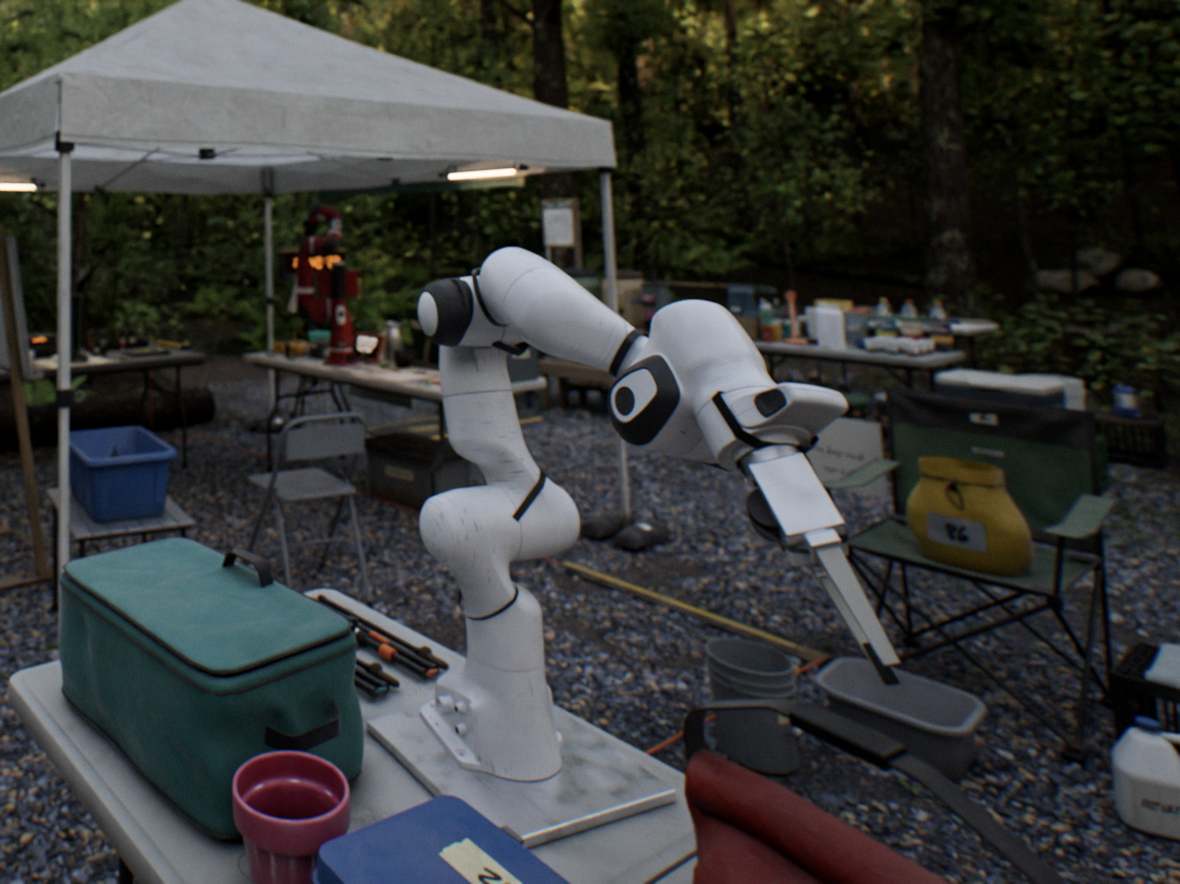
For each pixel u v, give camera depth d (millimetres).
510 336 1343
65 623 1496
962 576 2746
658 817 1189
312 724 1215
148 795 1243
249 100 3389
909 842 2204
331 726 1181
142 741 1257
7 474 5662
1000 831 528
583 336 1157
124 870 1458
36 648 3267
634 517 4462
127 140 3103
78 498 3437
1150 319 10820
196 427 7012
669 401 938
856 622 775
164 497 3306
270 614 1334
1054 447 3020
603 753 1305
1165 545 4207
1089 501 2864
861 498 4944
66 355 2922
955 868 2112
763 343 5985
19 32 13256
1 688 2975
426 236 20712
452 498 1318
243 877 1084
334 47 4799
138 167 6572
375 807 1212
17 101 3348
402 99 3949
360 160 6224
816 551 764
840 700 2612
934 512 2946
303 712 1208
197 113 3260
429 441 5142
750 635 3277
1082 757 2506
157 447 3466
